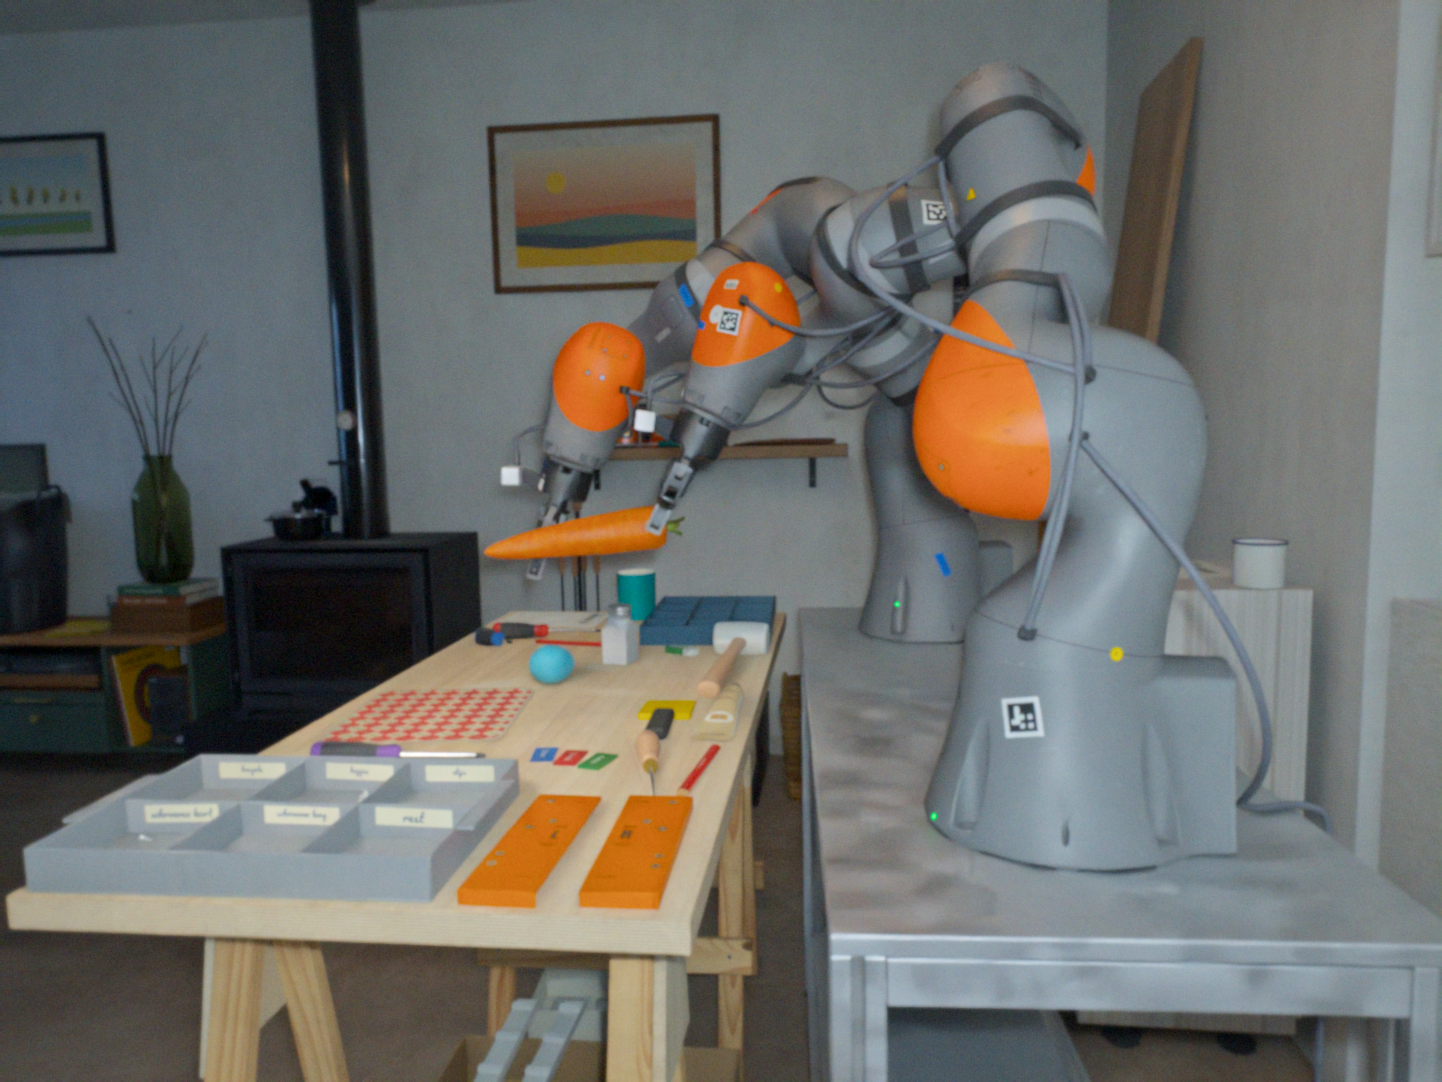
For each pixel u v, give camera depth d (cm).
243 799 100.3
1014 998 73.1
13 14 351.6
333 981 220.3
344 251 335.3
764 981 216.6
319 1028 120.7
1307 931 72.8
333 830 93.4
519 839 94.6
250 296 369.7
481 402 363.8
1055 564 88.4
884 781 104.3
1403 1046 72.5
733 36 339.4
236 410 375.2
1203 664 88.3
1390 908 76.0
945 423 86.2
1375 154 162.0
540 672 154.4
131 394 355.0
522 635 190.6
